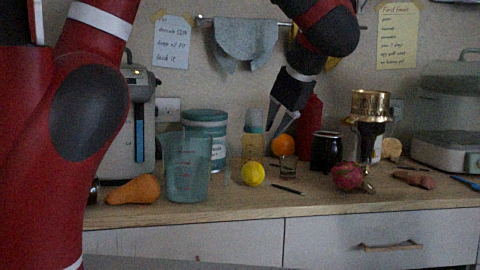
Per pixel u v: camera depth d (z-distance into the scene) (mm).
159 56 1358
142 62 1351
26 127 597
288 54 997
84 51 755
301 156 1456
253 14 1407
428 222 1154
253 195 1110
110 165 1113
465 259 1207
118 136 1104
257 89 1459
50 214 604
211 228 1005
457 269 1271
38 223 600
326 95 1526
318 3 759
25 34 584
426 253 1172
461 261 1205
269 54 1424
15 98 590
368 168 1281
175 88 1391
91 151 614
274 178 1259
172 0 1337
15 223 595
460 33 1607
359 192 1169
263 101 1473
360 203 1088
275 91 1047
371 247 1125
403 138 1637
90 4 777
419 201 1129
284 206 1044
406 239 1147
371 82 1559
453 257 1196
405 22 1543
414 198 1142
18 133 598
